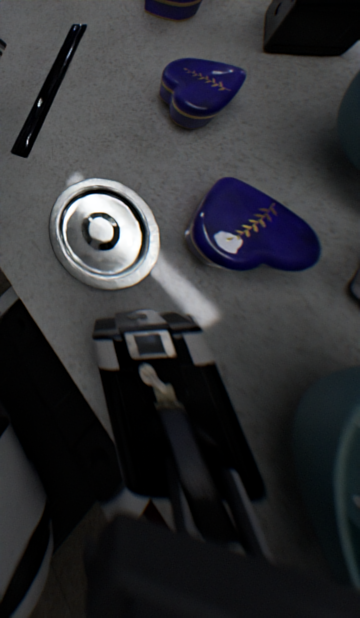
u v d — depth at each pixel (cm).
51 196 36.6
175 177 32.9
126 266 29.7
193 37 42.6
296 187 28.5
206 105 30.9
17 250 34.4
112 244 31.0
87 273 28.9
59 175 37.8
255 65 36.9
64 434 68.6
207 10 44.4
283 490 19.6
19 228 35.8
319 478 13.7
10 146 43.1
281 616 8.5
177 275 27.9
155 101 39.0
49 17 56.9
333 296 23.7
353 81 24.0
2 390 78.7
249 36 39.5
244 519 12.2
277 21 34.5
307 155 29.7
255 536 11.5
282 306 24.4
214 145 33.3
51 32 54.2
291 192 28.5
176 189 32.1
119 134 38.1
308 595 8.9
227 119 34.4
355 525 17.8
